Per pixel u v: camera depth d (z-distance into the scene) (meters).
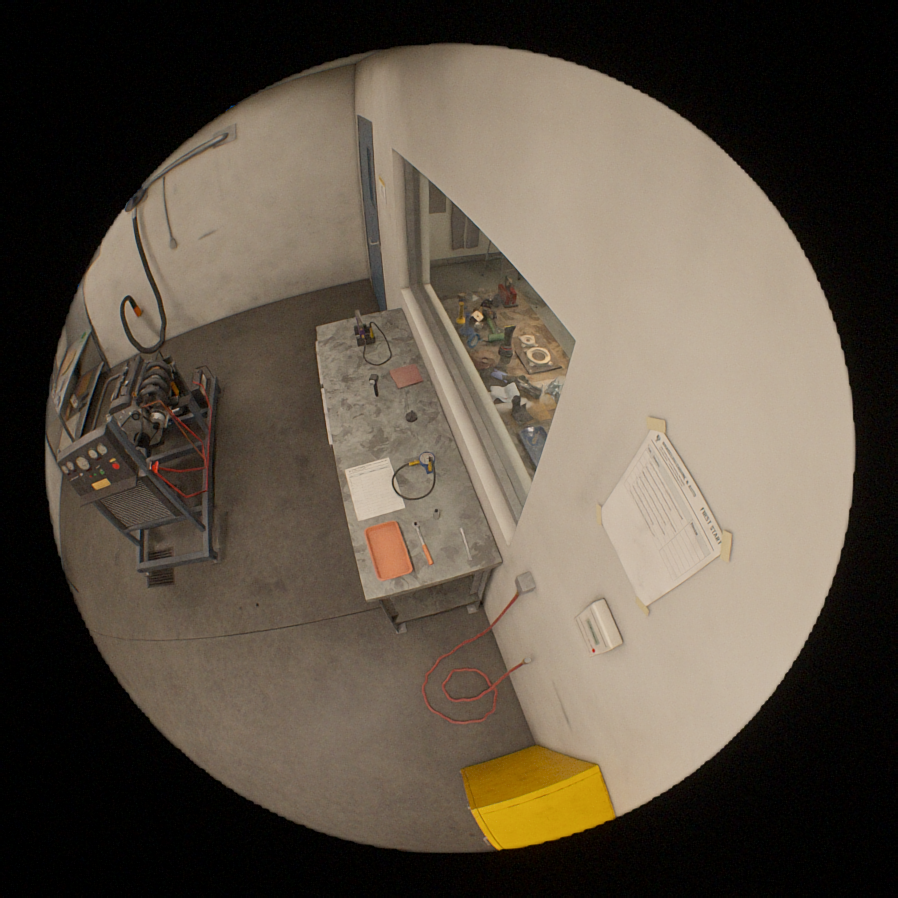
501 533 1.602
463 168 0.967
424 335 2.251
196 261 3.420
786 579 0.321
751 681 0.354
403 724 1.966
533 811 0.860
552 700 1.392
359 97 2.308
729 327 0.368
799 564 0.298
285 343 3.817
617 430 0.674
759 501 0.375
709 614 0.487
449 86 0.801
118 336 3.542
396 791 1.671
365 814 1.518
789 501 0.321
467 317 2.401
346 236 3.947
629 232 0.482
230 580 2.437
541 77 0.441
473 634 2.312
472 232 4.301
